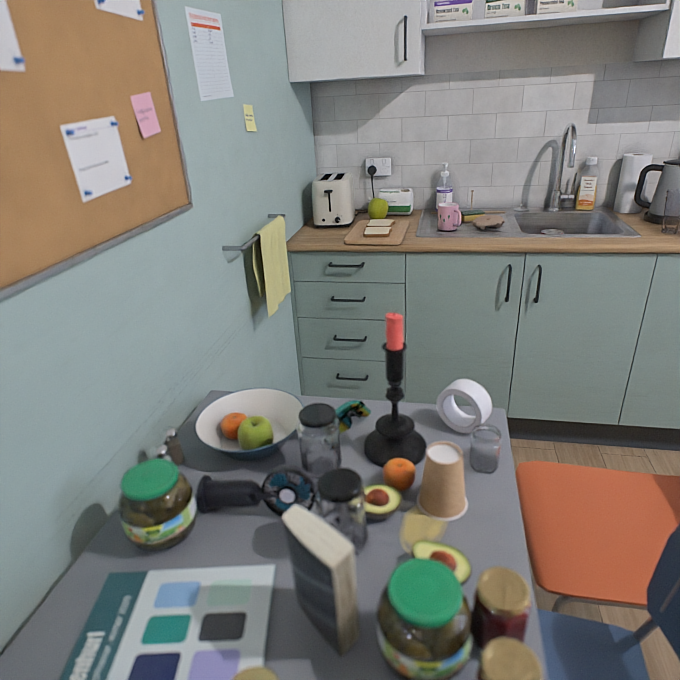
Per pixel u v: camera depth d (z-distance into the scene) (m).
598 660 0.933
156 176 1.070
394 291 1.974
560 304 1.869
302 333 2.141
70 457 0.870
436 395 2.149
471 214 2.118
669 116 2.018
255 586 0.779
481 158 2.223
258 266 1.577
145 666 0.677
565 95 2.056
